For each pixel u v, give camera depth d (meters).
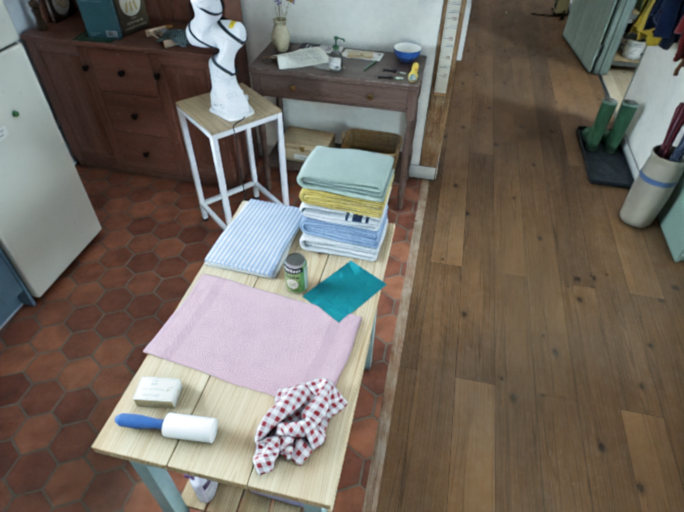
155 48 2.530
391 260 2.639
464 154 3.432
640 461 1.855
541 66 4.578
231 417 1.127
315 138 2.945
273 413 1.066
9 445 1.868
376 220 1.410
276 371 1.213
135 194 3.040
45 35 2.643
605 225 2.881
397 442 1.897
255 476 1.030
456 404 2.019
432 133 2.979
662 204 2.737
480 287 2.503
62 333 2.256
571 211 2.974
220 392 1.174
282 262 1.496
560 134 3.655
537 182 3.194
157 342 1.270
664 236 2.815
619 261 2.658
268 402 1.156
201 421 1.067
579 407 2.017
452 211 2.959
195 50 2.518
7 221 2.098
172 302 2.402
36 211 2.246
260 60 2.585
